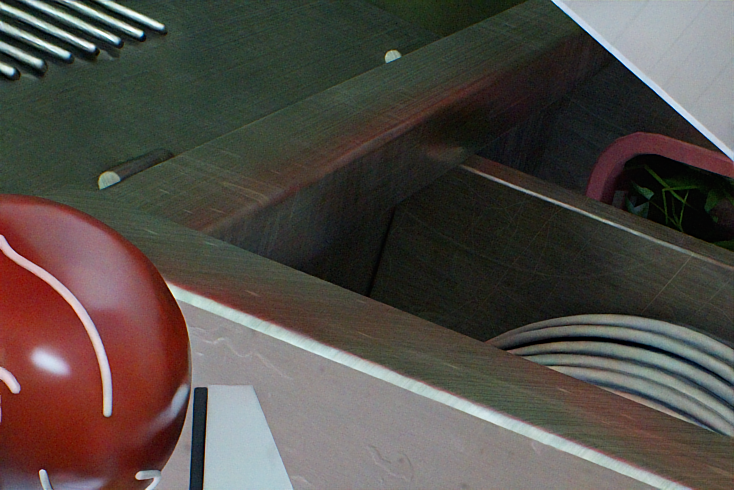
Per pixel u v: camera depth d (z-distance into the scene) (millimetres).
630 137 955
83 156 728
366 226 758
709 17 394
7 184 679
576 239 775
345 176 626
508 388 480
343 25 1024
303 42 969
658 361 672
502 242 781
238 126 823
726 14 394
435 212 784
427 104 707
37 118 744
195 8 950
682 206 955
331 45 983
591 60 956
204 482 279
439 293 792
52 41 828
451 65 770
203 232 524
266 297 484
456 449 470
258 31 956
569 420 473
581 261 777
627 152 957
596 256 775
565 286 781
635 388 642
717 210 950
